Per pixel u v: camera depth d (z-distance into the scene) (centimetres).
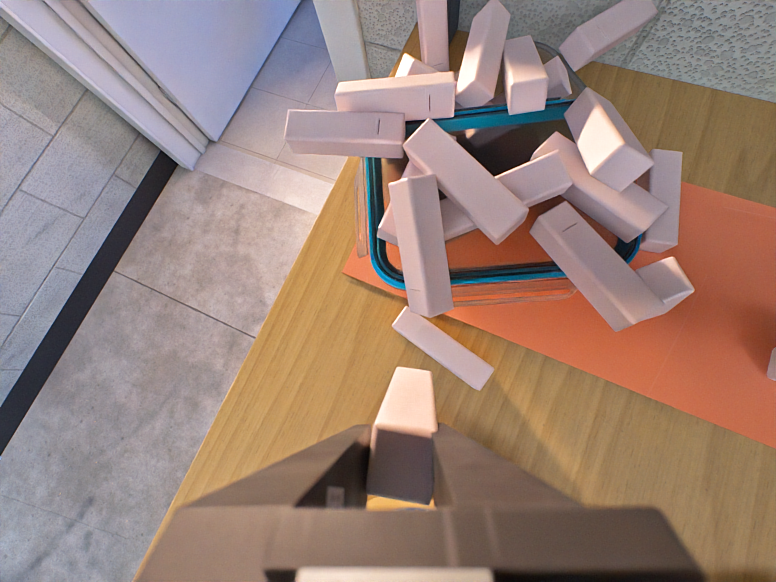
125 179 131.0
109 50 104.3
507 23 29.3
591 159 21.3
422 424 12.1
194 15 119.6
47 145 105.4
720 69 33.5
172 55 117.8
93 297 136.5
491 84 27.4
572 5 33.6
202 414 121.8
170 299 134.1
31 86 97.2
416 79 26.1
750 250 30.6
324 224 36.3
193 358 127.2
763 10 28.3
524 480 6.0
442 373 31.3
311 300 34.4
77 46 97.0
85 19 96.4
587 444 28.6
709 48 32.3
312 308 34.2
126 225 137.9
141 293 136.2
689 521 26.6
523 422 29.5
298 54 156.2
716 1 29.0
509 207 20.9
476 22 29.8
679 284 21.5
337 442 10.2
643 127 34.8
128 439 122.7
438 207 22.2
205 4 121.7
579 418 29.1
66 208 116.5
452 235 25.4
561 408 29.5
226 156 147.2
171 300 133.9
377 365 32.1
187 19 117.9
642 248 31.1
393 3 41.0
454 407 30.5
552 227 23.7
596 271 22.2
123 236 138.5
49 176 108.8
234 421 32.4
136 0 102.2
